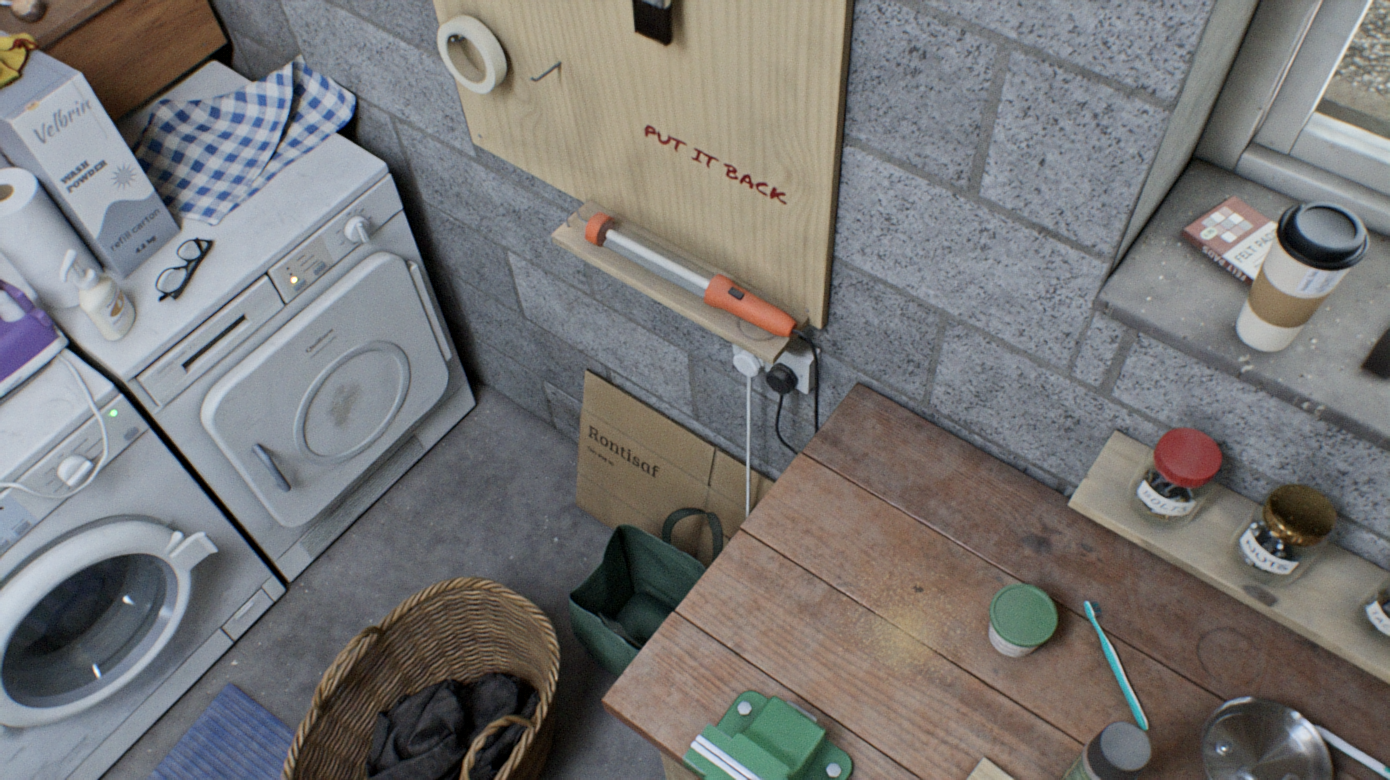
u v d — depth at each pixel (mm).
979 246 1383
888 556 1592
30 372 1852
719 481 2294
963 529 1611
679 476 2364
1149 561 1572
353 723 2162
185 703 2427
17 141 1723
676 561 2301
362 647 2113
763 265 1662
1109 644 1497
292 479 2309
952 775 1423
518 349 2549
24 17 1949
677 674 1510
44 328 1847
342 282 2157
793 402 1948
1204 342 1237
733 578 1583
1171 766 1418
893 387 1723
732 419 2135
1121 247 1270
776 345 1655
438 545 2612
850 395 1745
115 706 2254
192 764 2346
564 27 1547
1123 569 1567
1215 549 1368
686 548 2477
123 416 1899
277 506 2314
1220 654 1495
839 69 1285
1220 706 1415
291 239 2017
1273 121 1322
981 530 1609
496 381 2788
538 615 2127
